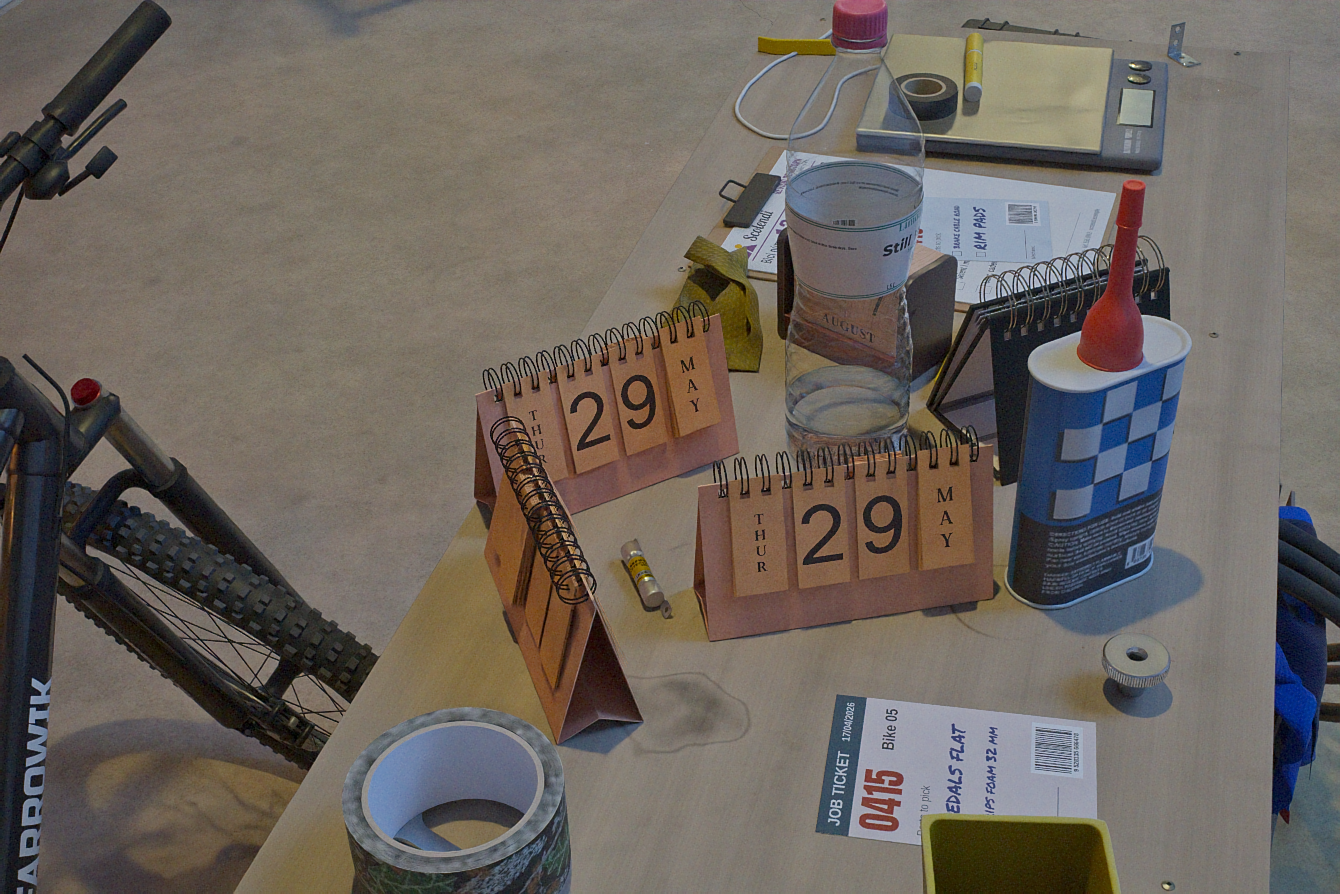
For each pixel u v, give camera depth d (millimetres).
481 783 924
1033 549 1023
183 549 1651
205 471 2875
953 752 951
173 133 3933
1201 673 995
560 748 966
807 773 944
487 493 1157
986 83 1594
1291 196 3494
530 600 1010
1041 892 821
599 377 1110
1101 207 1434
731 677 1007
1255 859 884
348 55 4254
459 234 3499
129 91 4130
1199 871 879
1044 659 1009
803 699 990
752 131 1586
